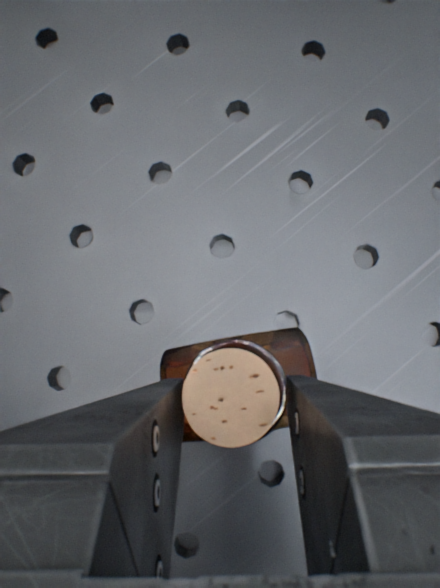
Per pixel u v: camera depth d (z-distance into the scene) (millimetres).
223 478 239
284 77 263
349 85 261
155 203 257
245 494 238
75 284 253
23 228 258
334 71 262
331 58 263
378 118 268
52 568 61
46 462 71
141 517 91
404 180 254
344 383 242
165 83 265
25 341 251
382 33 264
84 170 261
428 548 61
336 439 78
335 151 257
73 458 72
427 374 241
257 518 236
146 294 251
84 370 248
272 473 250
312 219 253
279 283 250
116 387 246
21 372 249
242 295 250
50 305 253
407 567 60
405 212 252
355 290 248
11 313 253
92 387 247
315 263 250
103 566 67
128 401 114
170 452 129
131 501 83
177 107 263
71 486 70
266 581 56
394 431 76
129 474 82
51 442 75
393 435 73
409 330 244
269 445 240
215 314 249
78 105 265
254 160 258
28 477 70
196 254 253
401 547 62
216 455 240
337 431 77
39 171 262
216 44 267
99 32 270
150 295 251
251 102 262
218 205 256
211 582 56
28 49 271
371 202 253
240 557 234
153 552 101
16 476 70
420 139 256
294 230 253
